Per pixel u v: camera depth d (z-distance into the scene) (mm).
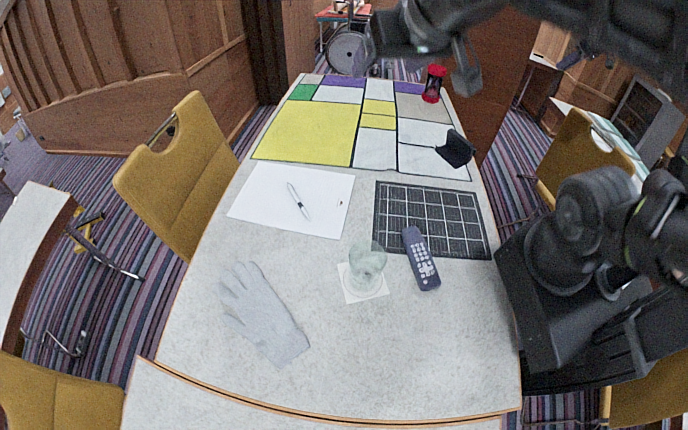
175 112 539
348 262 516
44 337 652
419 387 351
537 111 2526
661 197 114
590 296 306
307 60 2597
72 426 164
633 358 158
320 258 522
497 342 396
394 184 669
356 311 449
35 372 149
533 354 301
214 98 1580
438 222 590
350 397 341
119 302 1001
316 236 556
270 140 785
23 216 489
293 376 361
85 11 774
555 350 257
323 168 704
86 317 877
